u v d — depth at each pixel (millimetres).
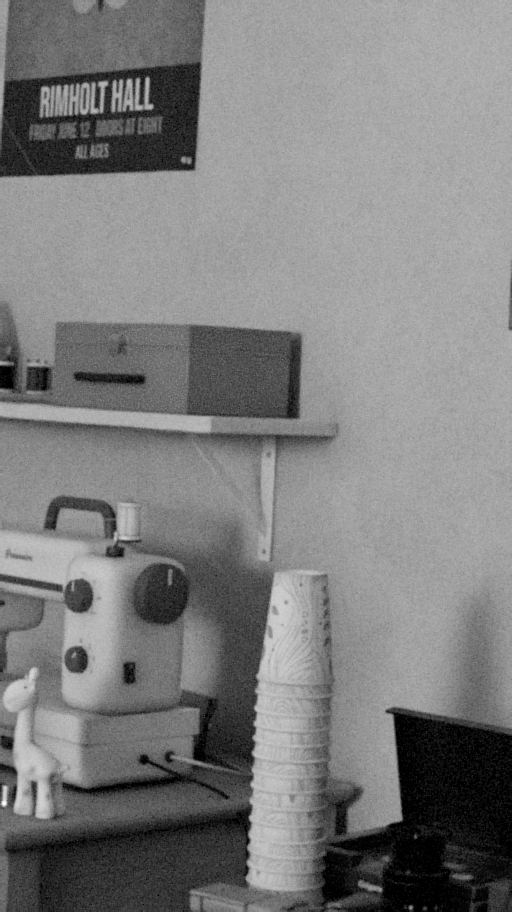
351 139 2505
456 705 2368
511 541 2308
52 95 2961
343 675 2507
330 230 2531
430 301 2404
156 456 2779
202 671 2704
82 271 2906
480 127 2348
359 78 2495
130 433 2822
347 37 2512
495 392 2328
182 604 2361
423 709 2407
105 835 2210
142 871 2291
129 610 2341
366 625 2478
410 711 2165
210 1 2704
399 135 2444
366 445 2481
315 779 2019
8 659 3032
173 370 2450
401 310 2439
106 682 2334
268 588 2609
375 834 2175
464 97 2367
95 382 2563
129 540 2434
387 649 2451
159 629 2374
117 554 2369
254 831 2033
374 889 2045
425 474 2408
